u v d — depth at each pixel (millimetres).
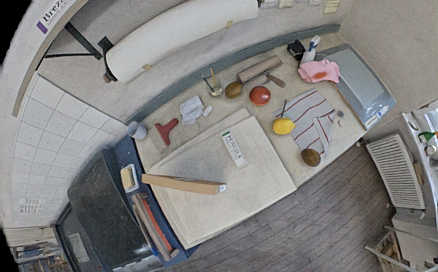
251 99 678
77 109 318
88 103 360
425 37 359
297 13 623
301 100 717
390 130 1144
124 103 534
